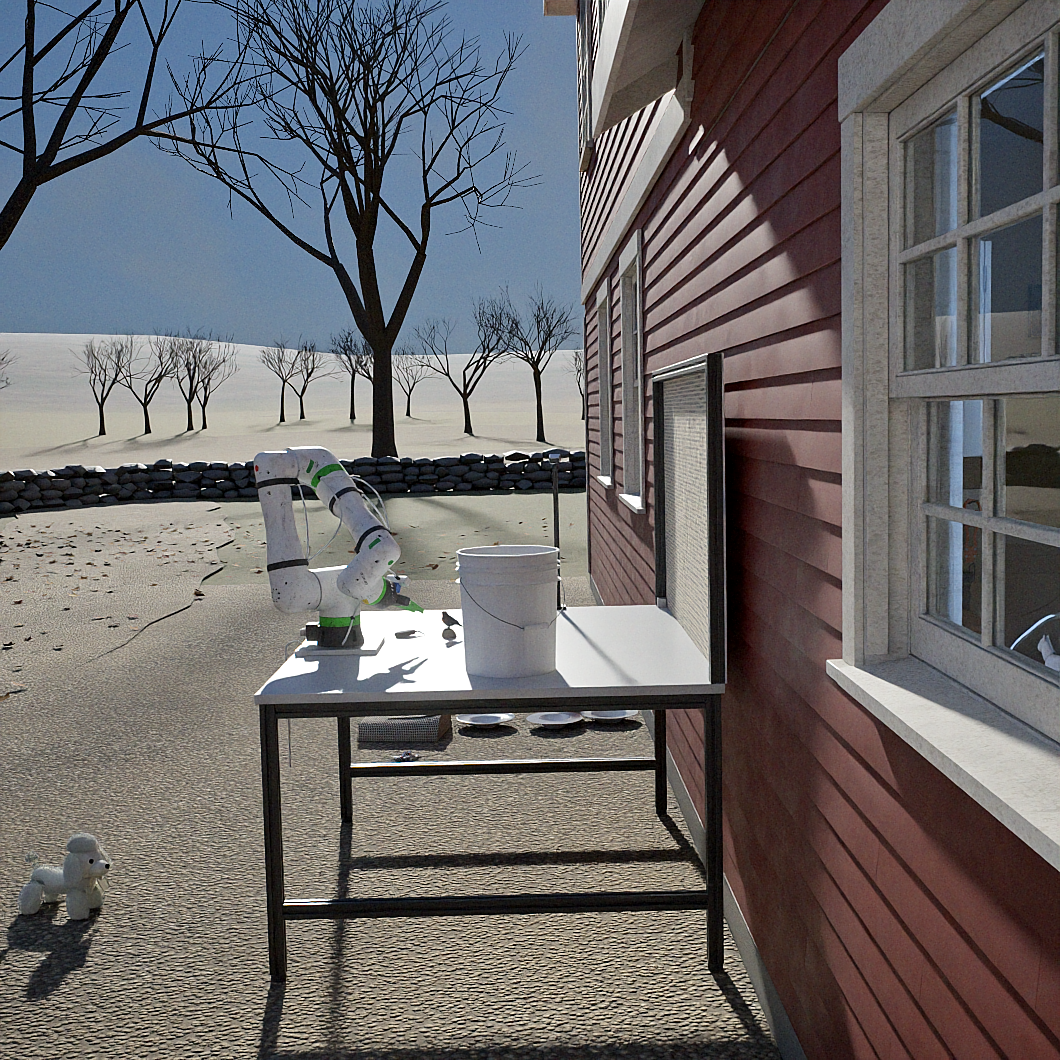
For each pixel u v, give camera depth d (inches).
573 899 150.49
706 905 150.71
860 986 100.81
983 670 81.06
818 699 112.43
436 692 147.99
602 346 394.97
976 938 73.61
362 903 150.32
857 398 95.25
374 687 150.36
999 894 70.80
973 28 72.73
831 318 105.81
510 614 153.30
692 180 184.83
